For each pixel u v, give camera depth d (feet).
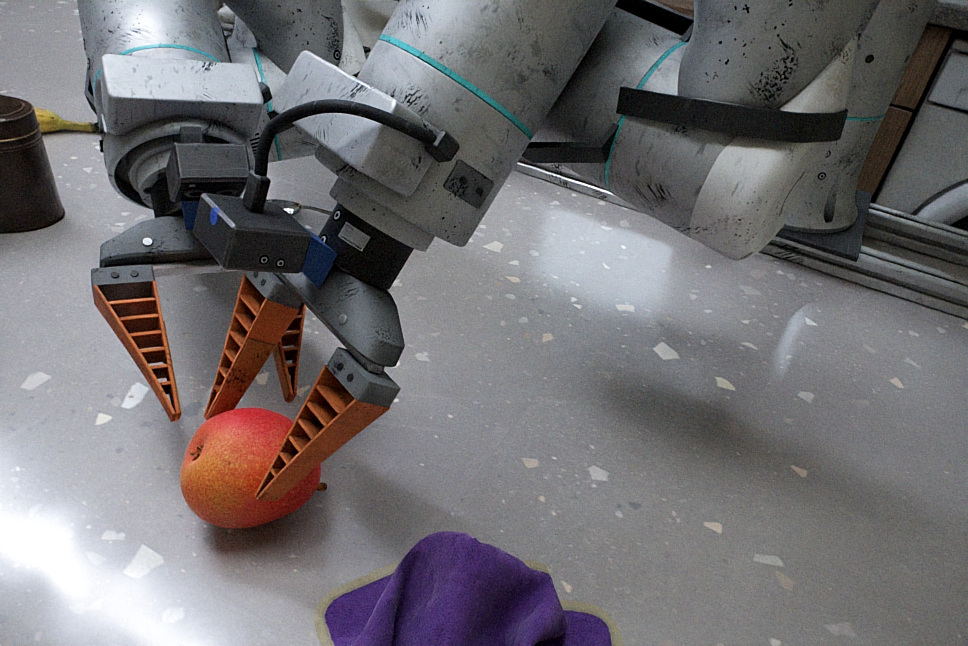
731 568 1.514
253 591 1.358
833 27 1.133
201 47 1.665
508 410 1.820
